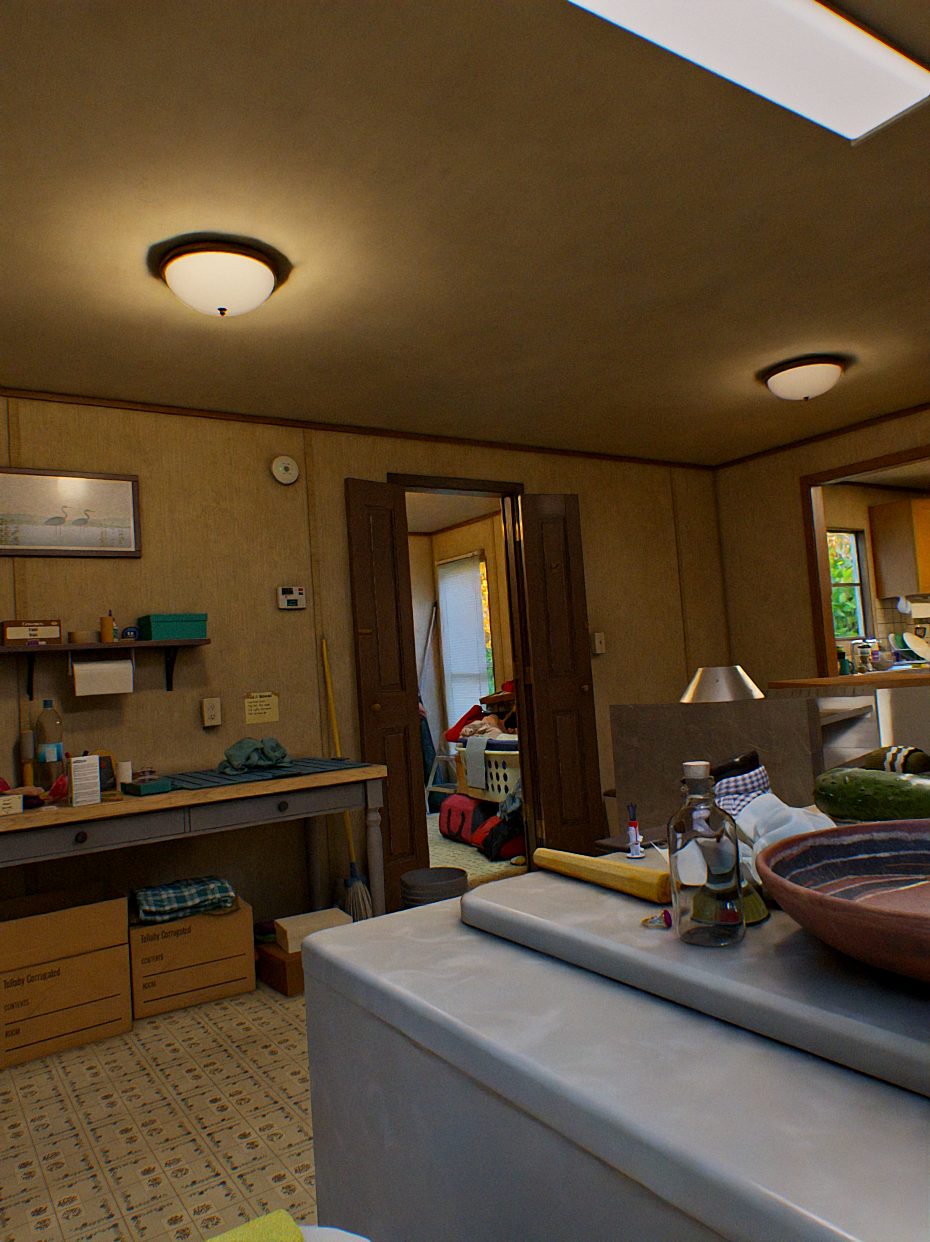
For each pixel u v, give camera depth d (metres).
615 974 0.491
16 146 1.855
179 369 3.215
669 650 5.181
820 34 1.590
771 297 2.931
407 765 4.046
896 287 2.920
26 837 2.608
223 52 1.621
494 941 0.580
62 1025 2.689
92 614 3.398
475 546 6.860
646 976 0.471
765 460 5.221
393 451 4.232
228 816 2.952
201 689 3.609
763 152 2.071
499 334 3.091
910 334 3.381
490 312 2.894
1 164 1.913
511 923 0.574
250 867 3.657
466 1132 0.446
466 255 2.483
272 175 2.026
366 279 2.590
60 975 2.698
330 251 2.405
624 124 1.925
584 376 3.611
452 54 1.669
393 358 3.254
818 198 2.302
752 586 5.322
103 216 2.150
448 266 2.543
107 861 3.348
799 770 2.695
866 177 2.214
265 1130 2.123
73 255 2.330
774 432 4.772
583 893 0.611
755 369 3.674
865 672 5.230
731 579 5.453
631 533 5.091
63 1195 1.906
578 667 4.618
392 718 3.990
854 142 1.944
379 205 2.187
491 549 6.679
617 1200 0.352
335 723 3.837
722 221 2.389
